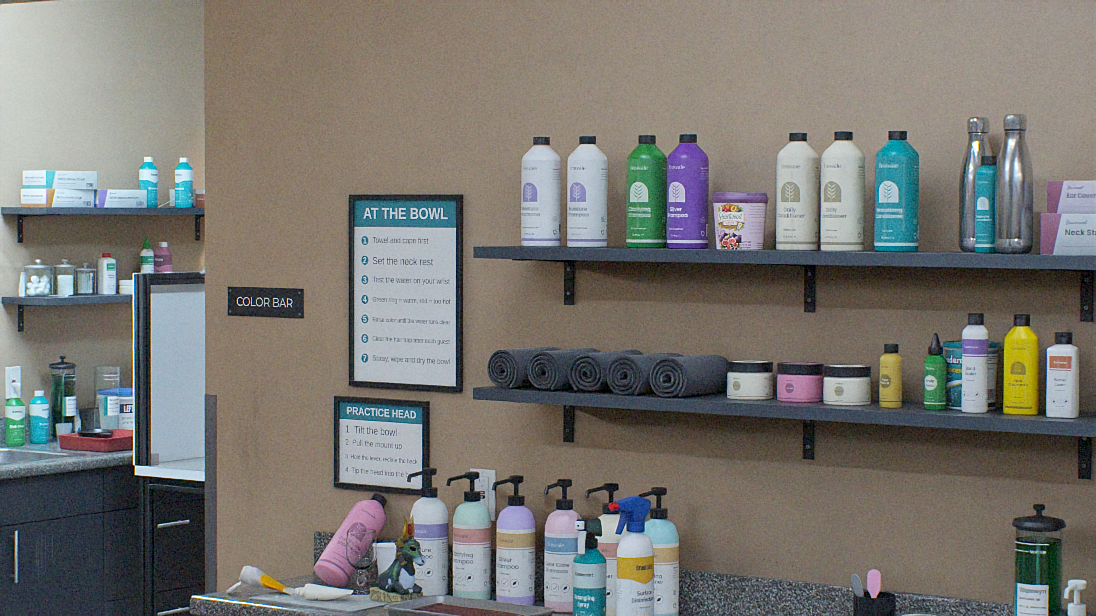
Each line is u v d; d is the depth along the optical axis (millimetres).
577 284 5182
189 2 9257
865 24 4762
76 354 8819
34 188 8482
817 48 4826
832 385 4649
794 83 4859
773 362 4908
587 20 5144
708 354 4997
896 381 4574
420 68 5409
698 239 4833
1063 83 4527
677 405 4773
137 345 7994
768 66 4892
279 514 5698
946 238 4676
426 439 5419
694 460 5026
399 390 5475
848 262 4542
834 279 4821
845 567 4828
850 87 4786
